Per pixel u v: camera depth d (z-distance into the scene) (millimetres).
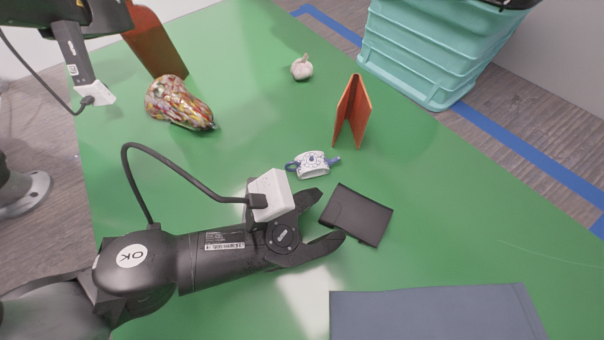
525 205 362
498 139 430
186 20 752
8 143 534
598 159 393
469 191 381
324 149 449
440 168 407
